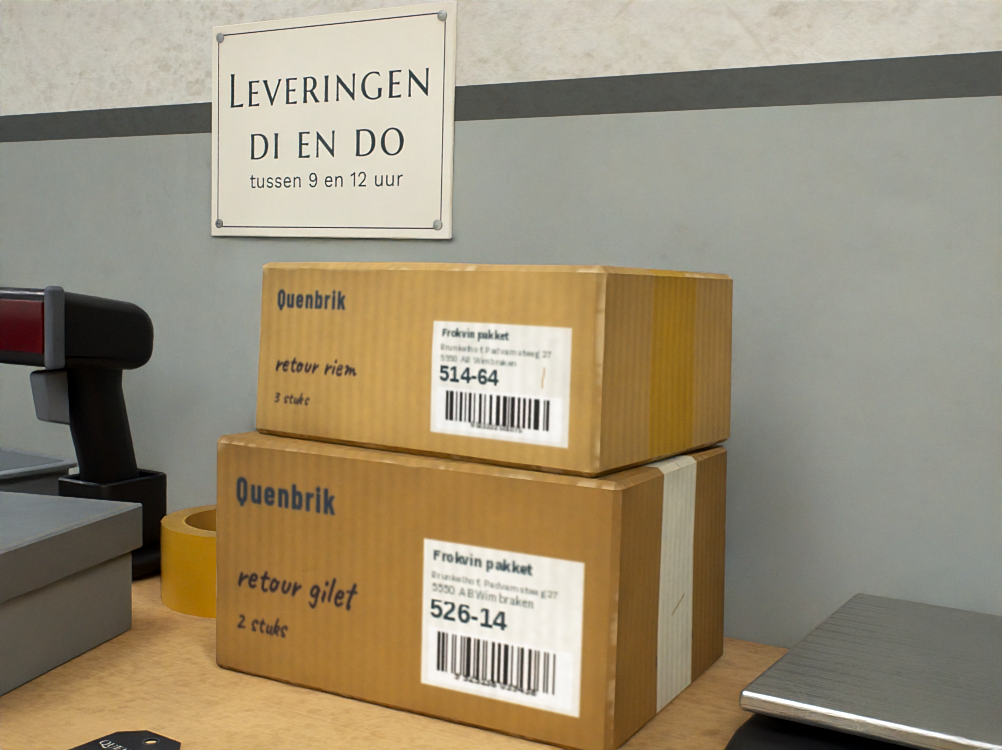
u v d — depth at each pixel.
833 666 0.500
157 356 0.914
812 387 0.653
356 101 0.796
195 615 0.696
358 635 0.563
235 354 0.872
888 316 0.629
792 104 0.648
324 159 0.813
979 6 0.596
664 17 0.683
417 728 0.537
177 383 0.905
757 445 0.671
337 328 0.574
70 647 0.611
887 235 0.627
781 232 0.656
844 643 0.532
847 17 0.630
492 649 0.529
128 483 0.780
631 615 0.517
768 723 0.474
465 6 0.751
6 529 0.591
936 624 0.565
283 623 0.584
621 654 0.510
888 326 0.629
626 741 0.528
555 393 0.509
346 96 0.800
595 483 0.501
